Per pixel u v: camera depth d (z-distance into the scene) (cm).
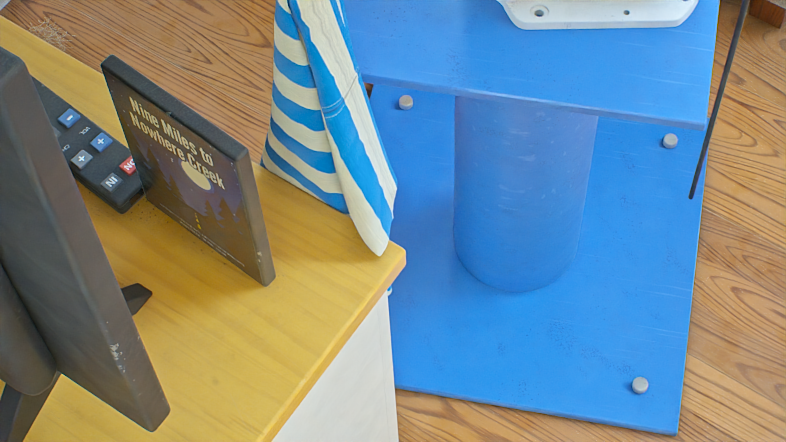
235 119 194.2
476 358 173.8
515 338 175.0
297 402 112.0
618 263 179.7
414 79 128.1
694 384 172.5
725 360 174.0
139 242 118.0
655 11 129.9
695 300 178.2
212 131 100.3
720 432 169.3
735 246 181.8
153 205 119.7
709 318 176.9
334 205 119.0
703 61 128.1
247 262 113.5
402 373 173.1
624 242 181.2
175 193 113.2
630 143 188.6
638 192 184.8
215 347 113.0
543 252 170.3
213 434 109.3
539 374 172.5
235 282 115.8
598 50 129.0
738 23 139.9
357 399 130.4
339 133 107.3
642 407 169.9
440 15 131.6
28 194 75.9
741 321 176.5
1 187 77.9
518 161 152.5
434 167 187.8
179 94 196.6
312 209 119.0
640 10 130.0
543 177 155.4
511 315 176.6
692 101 125.9
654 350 173.6
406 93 193.9
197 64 199.0
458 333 175.6
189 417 110.0
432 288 178.8
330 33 101.6
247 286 115.6
